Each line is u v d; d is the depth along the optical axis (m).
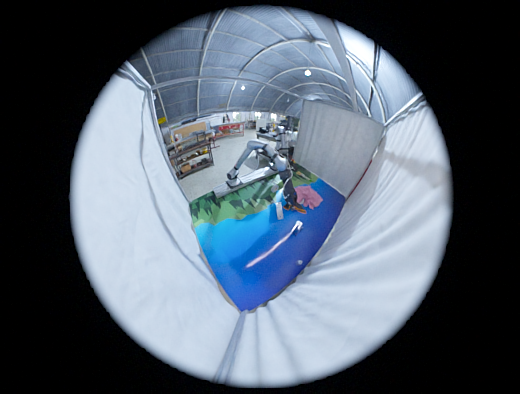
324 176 1.094
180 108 3.247
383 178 0.209
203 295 0.202
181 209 0.522
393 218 0.088
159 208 0.251
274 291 0.368
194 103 3.597
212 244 0.544
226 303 0.284
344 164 0.798
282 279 0.420
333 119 0.638
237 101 5.349
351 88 0.151
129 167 0.101
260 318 0.183
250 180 0.947
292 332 0.068
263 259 0.509
